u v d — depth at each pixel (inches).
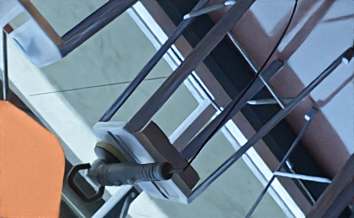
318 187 110.10
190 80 108.01
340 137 98.09
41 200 4.74
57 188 4.95
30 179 4.71
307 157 108.98
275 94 74.82
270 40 92.66
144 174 68.24
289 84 97.67
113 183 72.06
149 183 77.36
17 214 4.45
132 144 70.64
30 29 66.86
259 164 106.89
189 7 98.27
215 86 100.87
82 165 74.73
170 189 72.95
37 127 4.98
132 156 73.64
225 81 101.33
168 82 70.48
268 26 90.43
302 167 108.40
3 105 4.70
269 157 105.70
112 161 75.70
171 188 72.38
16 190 4.53
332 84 89.46
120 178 70.62
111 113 79.77
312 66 89.82
